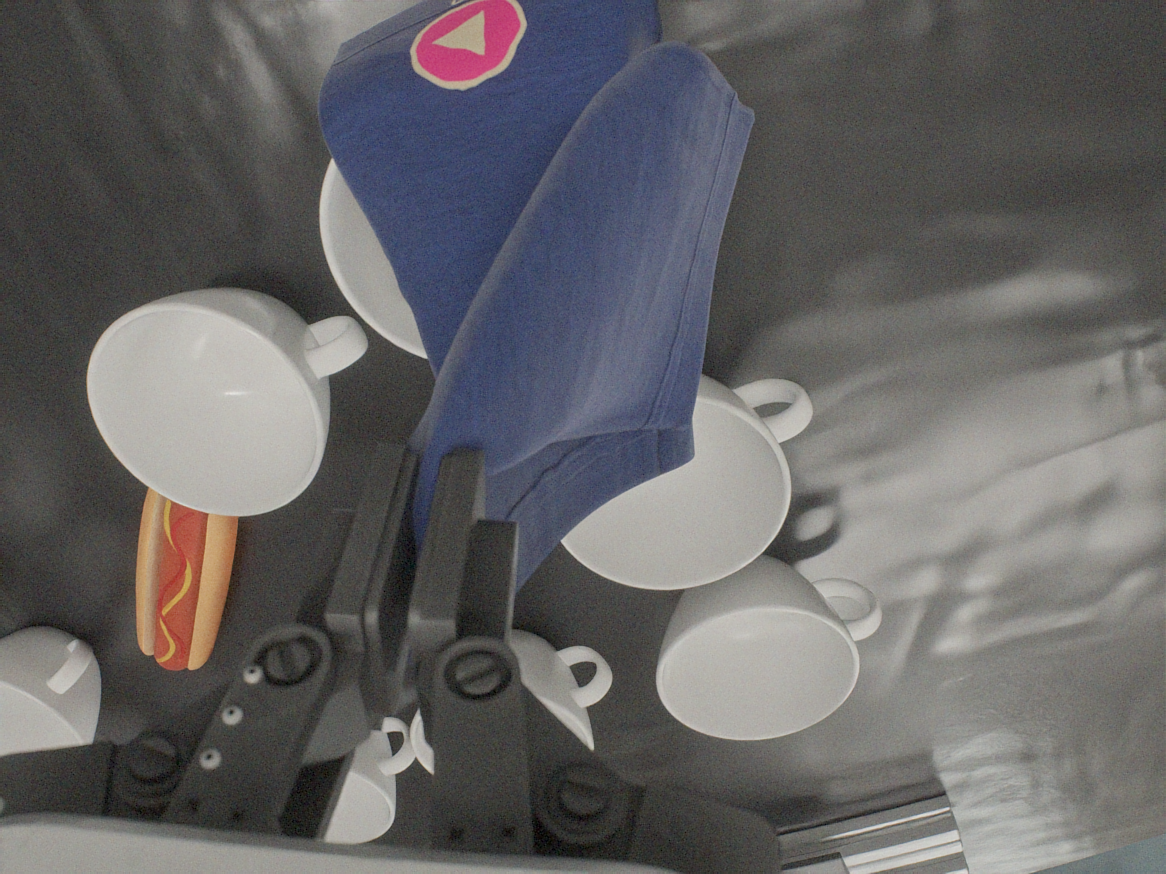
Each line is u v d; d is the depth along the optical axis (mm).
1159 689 456
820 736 484
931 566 402
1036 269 310
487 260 255
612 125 177
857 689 458
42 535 412
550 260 159
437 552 119
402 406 358
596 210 170
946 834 496
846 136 285
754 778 511
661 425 254
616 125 177
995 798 523
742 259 314
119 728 511
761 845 98
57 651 431
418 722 391
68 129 289
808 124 283
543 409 164
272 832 91
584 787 99
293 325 298
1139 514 379
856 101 278
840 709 468
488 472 157
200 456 330
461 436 143
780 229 306
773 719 392
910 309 323
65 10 264
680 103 193
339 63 240
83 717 423
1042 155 284
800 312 326
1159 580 404
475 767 96
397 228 250
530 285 154
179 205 307
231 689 101
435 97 221
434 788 93
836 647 377
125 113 286
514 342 151
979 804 527
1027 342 329
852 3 259
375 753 439
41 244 317
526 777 96
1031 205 295
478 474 133
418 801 539
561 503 228
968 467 366
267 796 90
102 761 98
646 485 362
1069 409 346
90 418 367
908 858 513
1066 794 521
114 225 312
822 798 523
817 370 341
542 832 98
